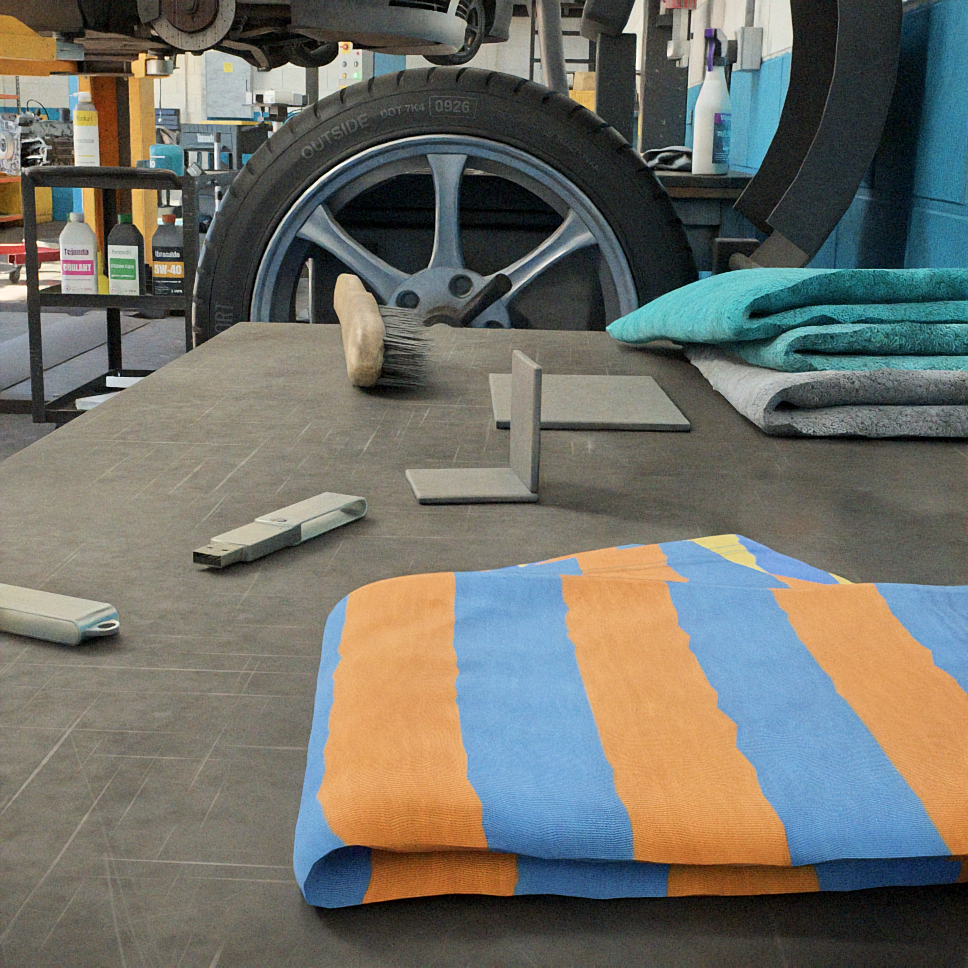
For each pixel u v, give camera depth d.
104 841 0.252
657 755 0.252
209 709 0.310
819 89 2.005
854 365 0.626
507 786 0.238
